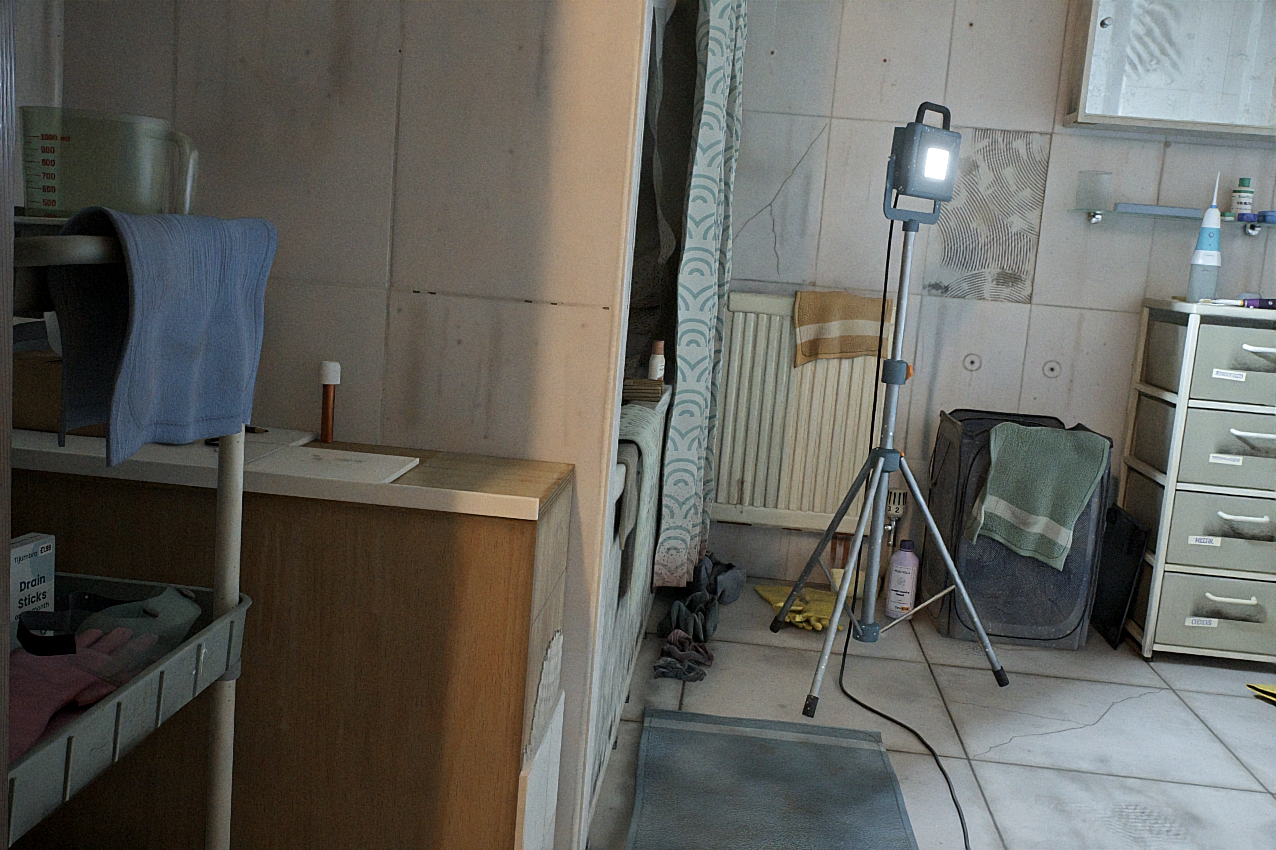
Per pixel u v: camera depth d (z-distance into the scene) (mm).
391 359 1511
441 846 1308
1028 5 3071
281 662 1297
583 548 1521
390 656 1285
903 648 2824
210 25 1477
